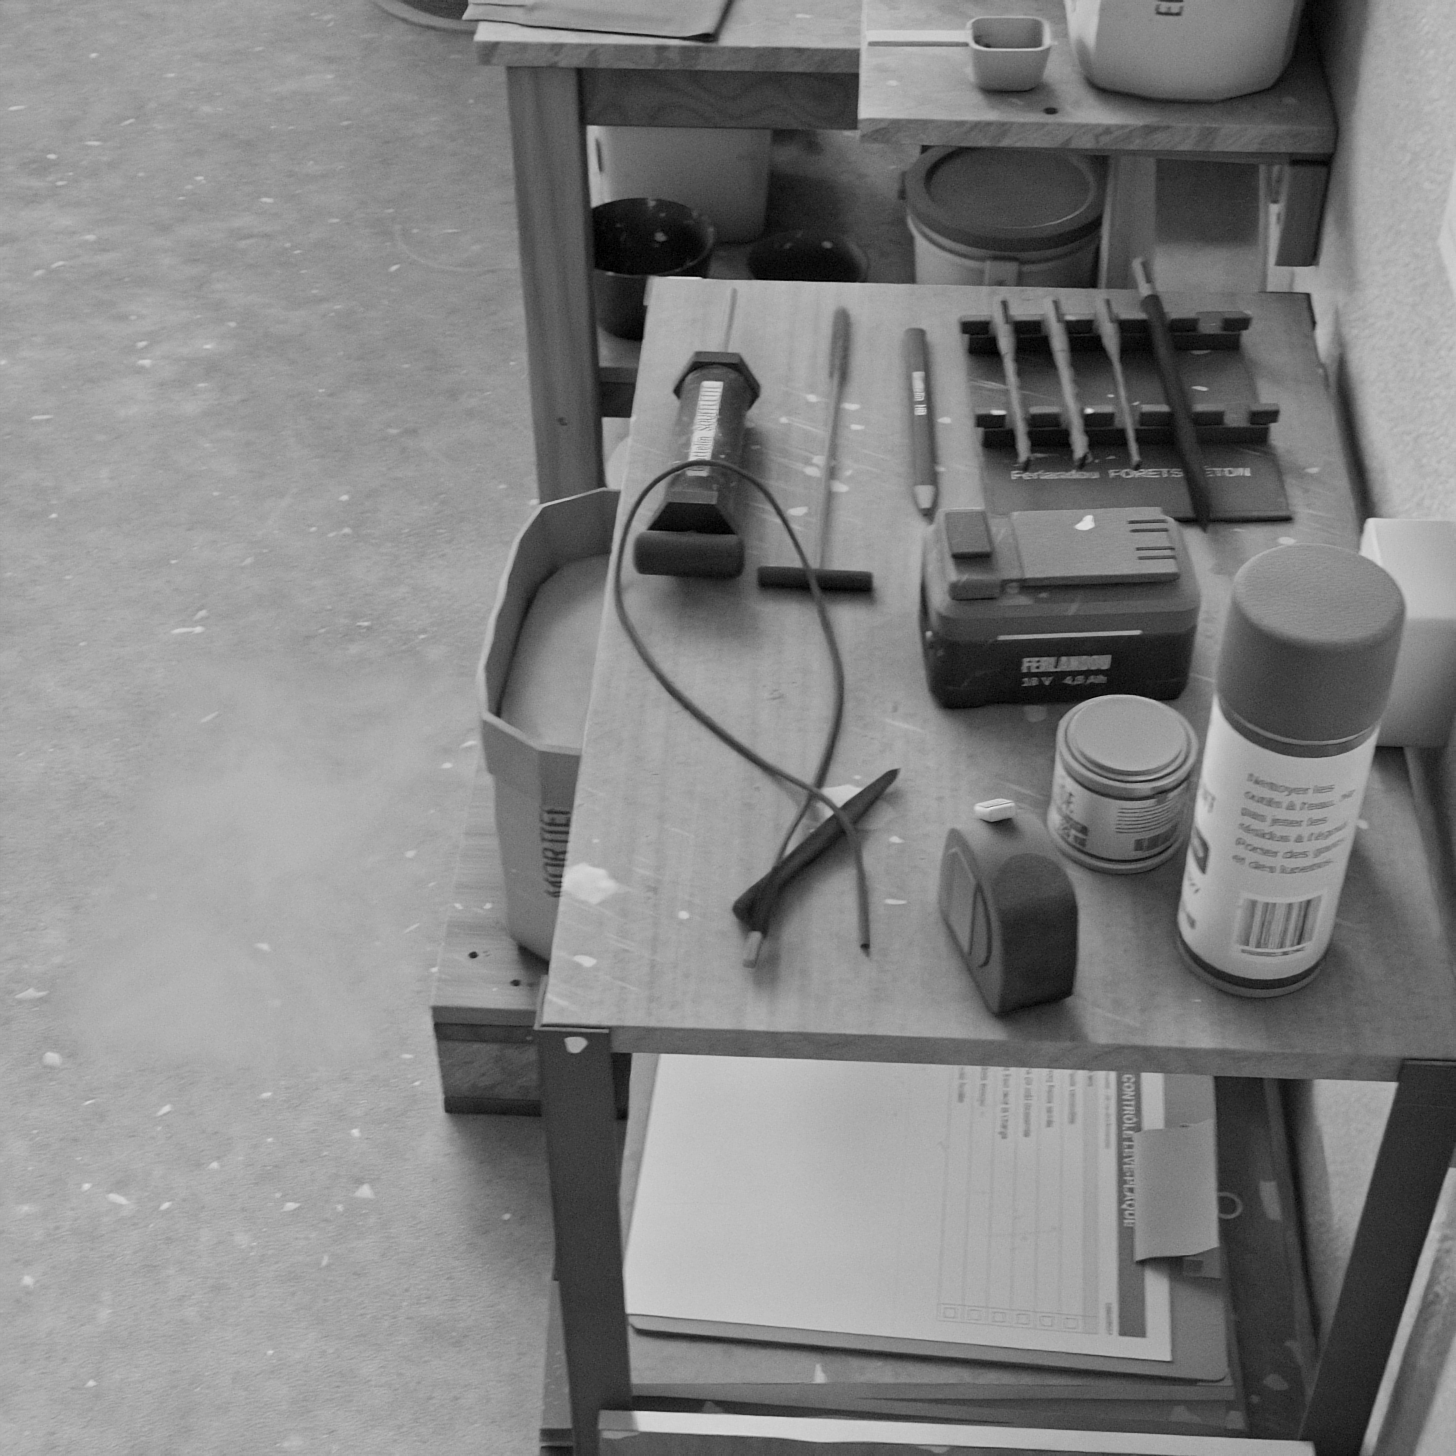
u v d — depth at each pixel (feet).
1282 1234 4.699
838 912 3.568
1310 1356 4.703
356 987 7.417
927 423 4.433
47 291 10.326
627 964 3.495
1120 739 3.560
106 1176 6.898
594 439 7.279
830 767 3.796
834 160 8.230
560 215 6.766
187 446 9.493
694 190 7.698
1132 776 3.511
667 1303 4.330
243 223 10.724
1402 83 4.261
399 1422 6.309
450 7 12.042
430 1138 6.989
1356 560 3.121
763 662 3.982
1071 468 4.345
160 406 9.695
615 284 7.211
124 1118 7.051
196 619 8.712
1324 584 3.085
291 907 7.662
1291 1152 4.965
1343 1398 3.915
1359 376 4.544
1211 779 3.259
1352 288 4.635
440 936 7.570
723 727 3.866
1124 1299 4.330
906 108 4.861
